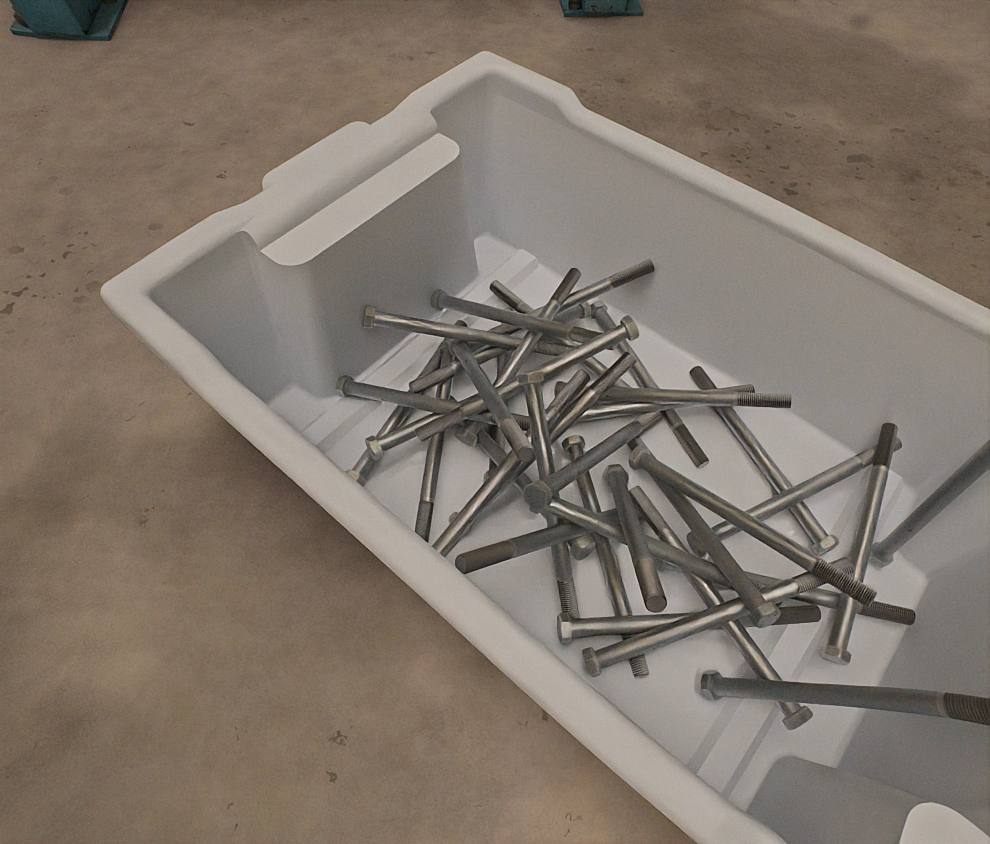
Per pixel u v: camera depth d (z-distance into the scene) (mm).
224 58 793
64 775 367
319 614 419
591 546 402
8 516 455
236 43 814
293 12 858
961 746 295
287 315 442
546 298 568
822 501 461
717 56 798
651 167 457
